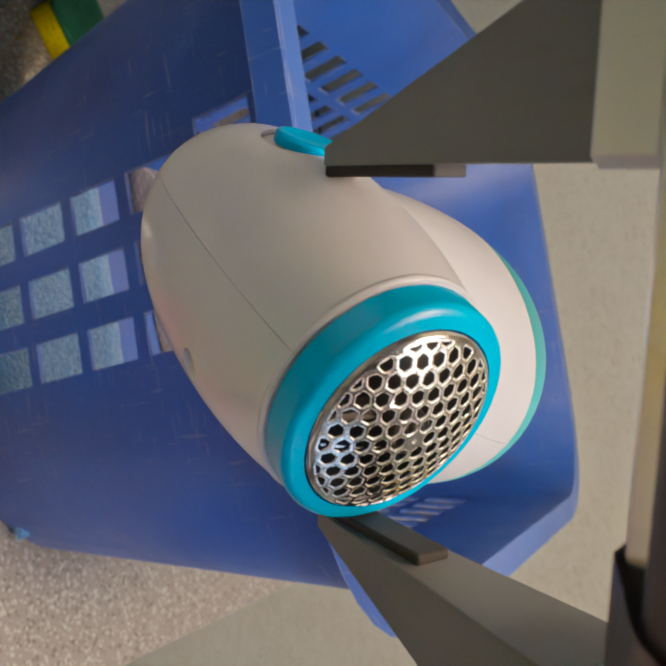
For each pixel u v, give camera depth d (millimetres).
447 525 654
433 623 153
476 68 131
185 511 457
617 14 103
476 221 894
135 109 451
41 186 494
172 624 710
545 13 117
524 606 147
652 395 93
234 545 454
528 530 633
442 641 151
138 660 1226
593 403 946
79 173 476
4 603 559
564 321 959
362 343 149
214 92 421
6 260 586
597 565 947
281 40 379
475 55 131
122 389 464
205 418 432
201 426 434
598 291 942
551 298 870
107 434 472
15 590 569
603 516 944
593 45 110
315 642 1102
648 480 95
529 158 122
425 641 155
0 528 566
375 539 172
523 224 879
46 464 505
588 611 952
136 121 451
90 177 472
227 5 415
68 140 480
